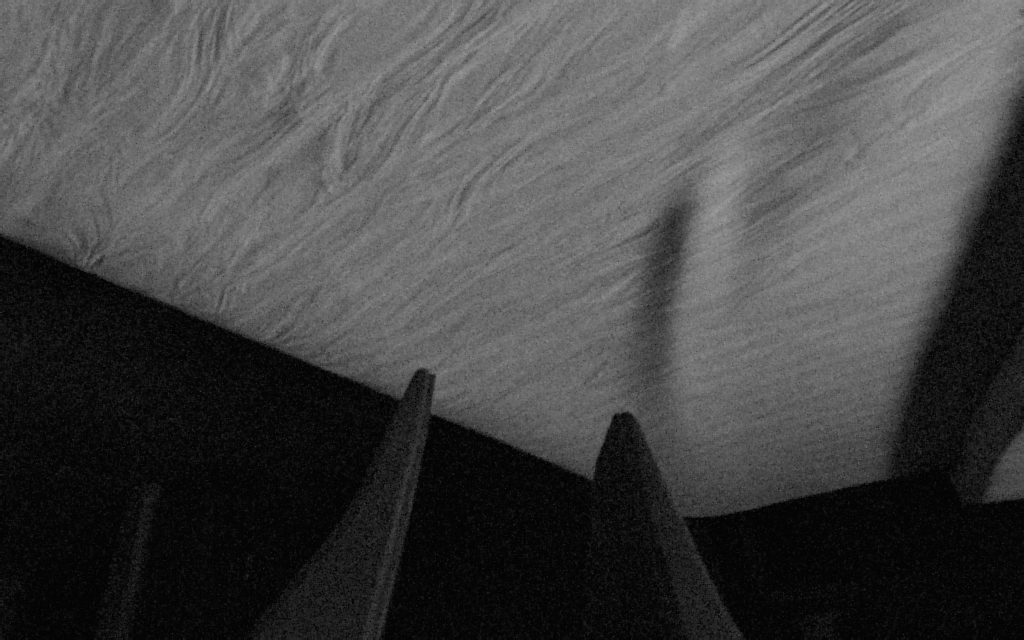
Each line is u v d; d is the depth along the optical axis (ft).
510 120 0.962
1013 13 0.831
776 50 0.870
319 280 1.255
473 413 1.717
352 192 1.079
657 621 0.230
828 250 1.208
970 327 1.421
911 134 0.987
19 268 4.641
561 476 7.444
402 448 0.273
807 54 0.875
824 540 6.850
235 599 6.963
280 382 6.018
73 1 0.808
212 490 7.375
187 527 7.291
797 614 5.750
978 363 1.547
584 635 0.298
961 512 6.227
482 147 1.003
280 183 1.061
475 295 1.314
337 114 0.951
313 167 1.034
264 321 1.358
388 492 0.253
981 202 1.107
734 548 6.127
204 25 0.836
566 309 1.358
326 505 8.881
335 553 0.228
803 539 6.656
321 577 0.220
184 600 6.740
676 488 2.193
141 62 0.879
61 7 0.815
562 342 1.462
